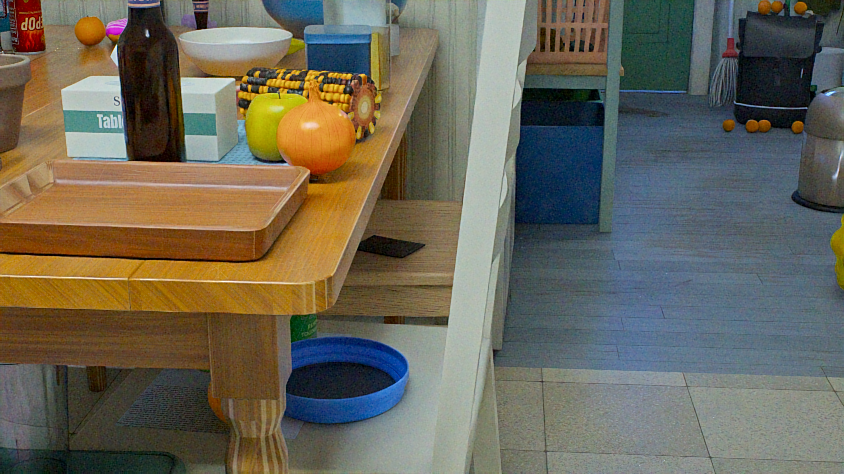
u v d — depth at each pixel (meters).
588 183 3.469
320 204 1.098
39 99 1.578
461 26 2.255
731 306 2.877
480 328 1.136
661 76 5.448
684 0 5.331
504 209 1.281
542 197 3.495
